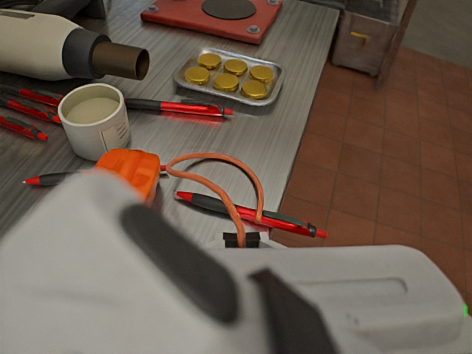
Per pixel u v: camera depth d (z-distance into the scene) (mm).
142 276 56
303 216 1361
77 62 370
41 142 350
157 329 55
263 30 506
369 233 1330
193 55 454
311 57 492
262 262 169
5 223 286
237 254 177
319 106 1807
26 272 59
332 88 1921
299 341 57
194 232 298
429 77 2113
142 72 401
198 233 298
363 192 1460
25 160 333
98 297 56
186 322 54
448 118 1851
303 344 57
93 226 57
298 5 607
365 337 120
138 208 70
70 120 327
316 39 528
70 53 366
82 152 329
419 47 2370
